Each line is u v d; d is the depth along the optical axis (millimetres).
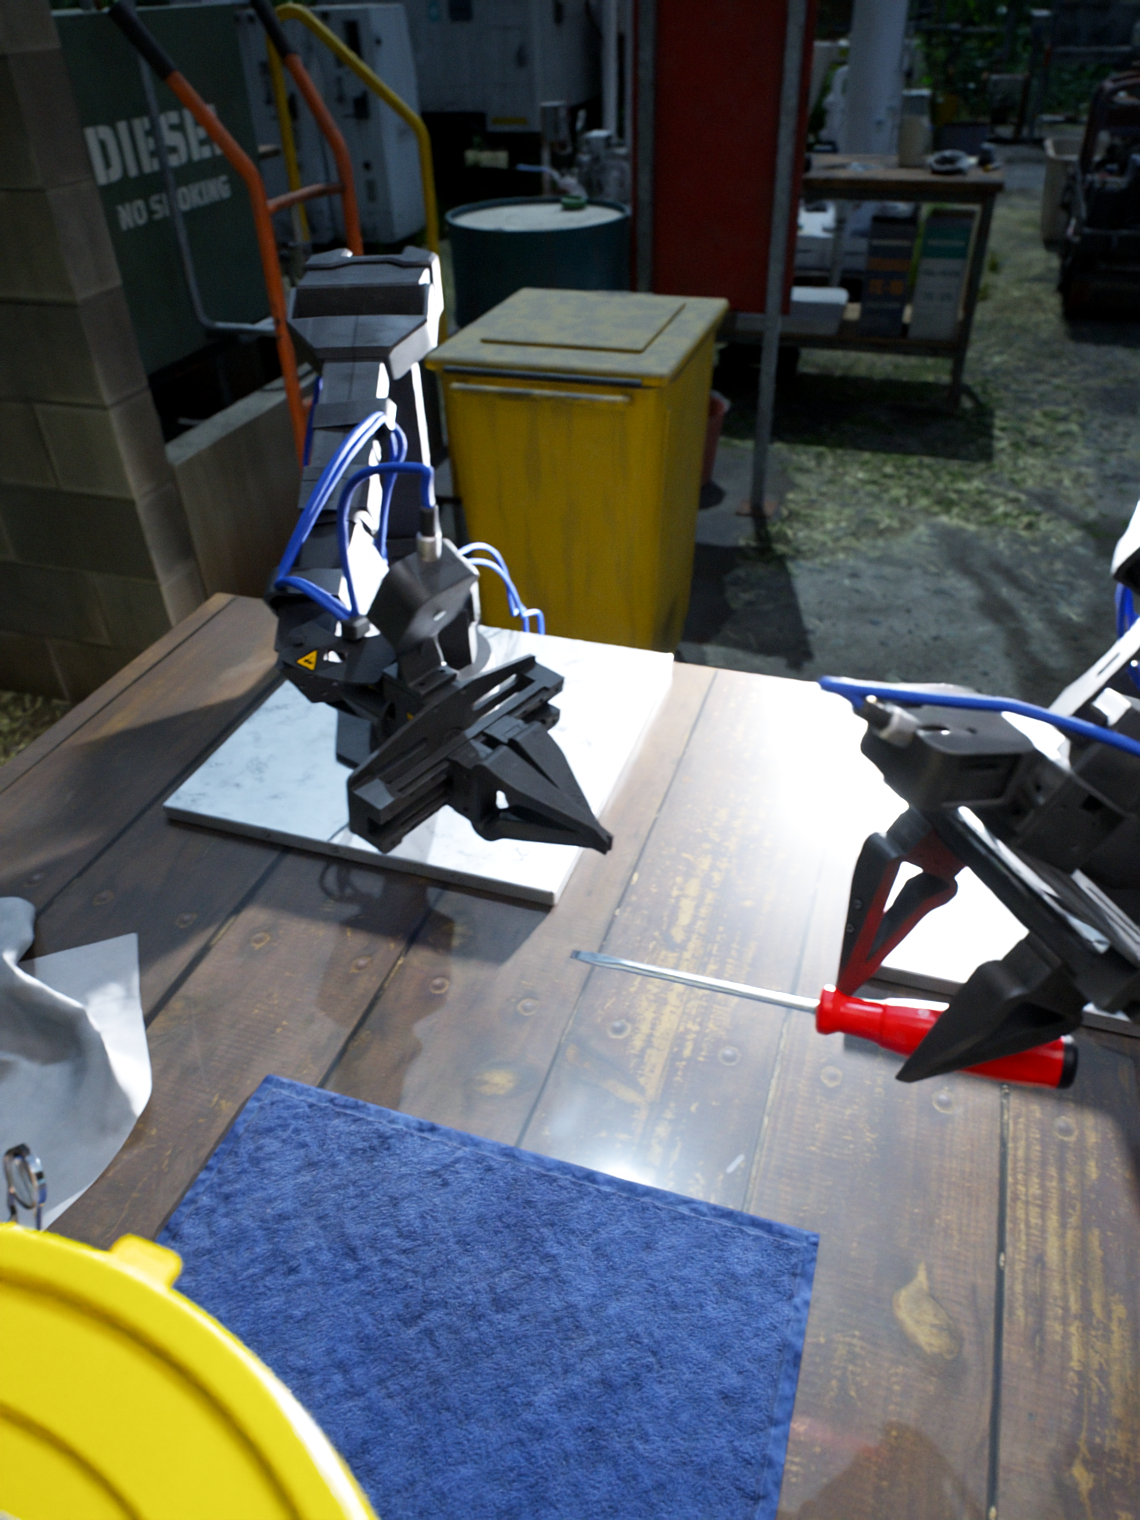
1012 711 381
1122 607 718
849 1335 596
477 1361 587
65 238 1923
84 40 2288
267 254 2016
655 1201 660
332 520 648
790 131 2821
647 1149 694
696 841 936
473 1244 641
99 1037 736
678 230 3097
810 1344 592
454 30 7592
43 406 2153
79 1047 750
